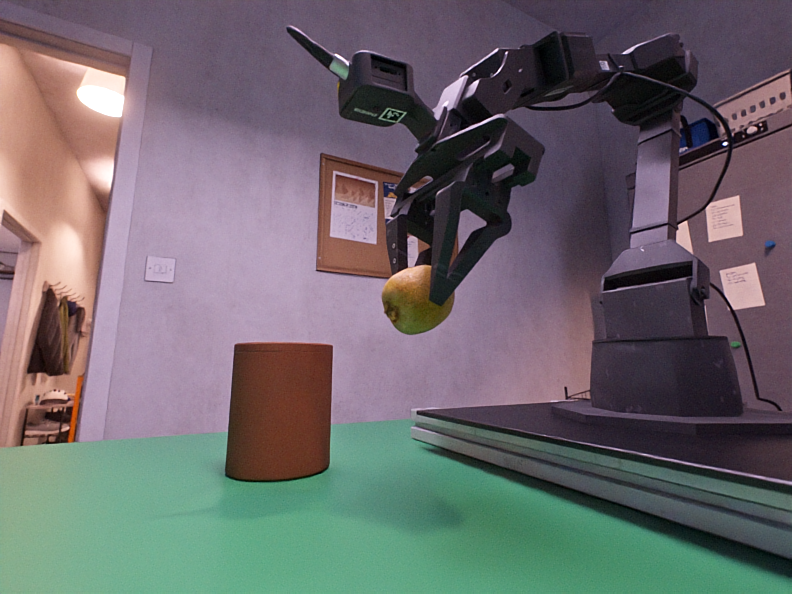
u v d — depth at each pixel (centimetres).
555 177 240.2
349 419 157.1
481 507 28.9
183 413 131.6
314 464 37.3
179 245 139.2
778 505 21.5
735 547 22.5
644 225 47.0
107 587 18.5
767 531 21.8
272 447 35.6
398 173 185.3
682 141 176.8
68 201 418.2
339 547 22.6
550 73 36.3
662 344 37.8
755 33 195.9
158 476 37.1
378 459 43.7
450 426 48.1
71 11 135.7
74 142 398.2
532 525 25.6
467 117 31.1
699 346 37.1
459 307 191.0
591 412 39.3
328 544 23.0
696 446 27.3
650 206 47.7
